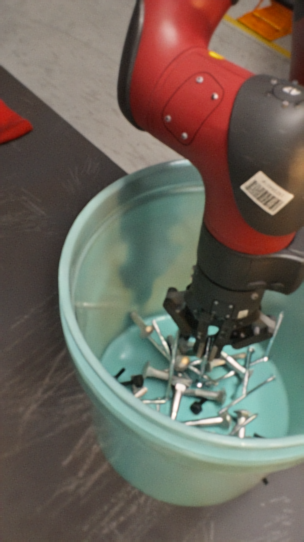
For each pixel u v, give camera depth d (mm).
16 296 746
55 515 575
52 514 576
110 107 2525
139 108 425
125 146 2357
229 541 577
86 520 575
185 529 580
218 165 390
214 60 399
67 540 562
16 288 755
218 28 3108
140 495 597
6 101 1021
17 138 957
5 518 569
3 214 840
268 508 602
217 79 386
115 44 2882
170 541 571
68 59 2744
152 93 409
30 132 971
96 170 925
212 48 2960
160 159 2326
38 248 804
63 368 685
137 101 424
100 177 915
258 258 437
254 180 373
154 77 405
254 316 539
